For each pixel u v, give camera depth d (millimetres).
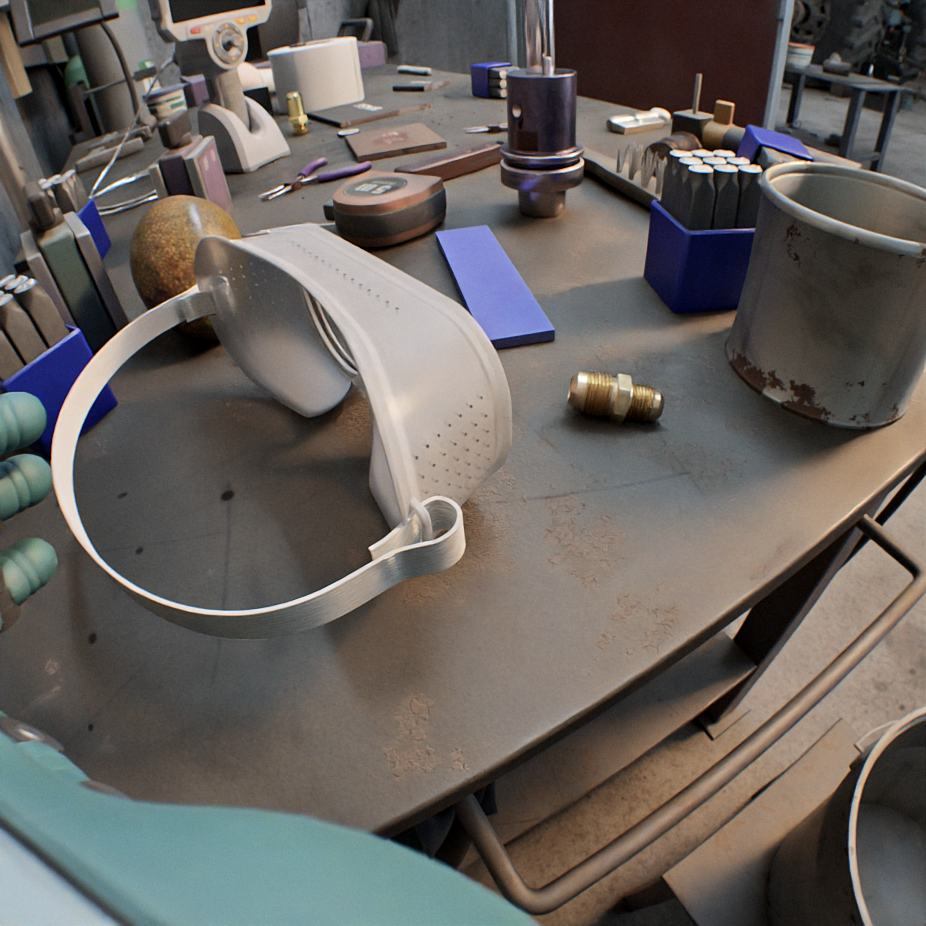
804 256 198
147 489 234
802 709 357
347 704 162
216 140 587
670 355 275
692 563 187
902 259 172
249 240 216
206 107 571
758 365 244
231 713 161
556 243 378
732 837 547
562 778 674
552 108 348
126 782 145
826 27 5050
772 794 573
